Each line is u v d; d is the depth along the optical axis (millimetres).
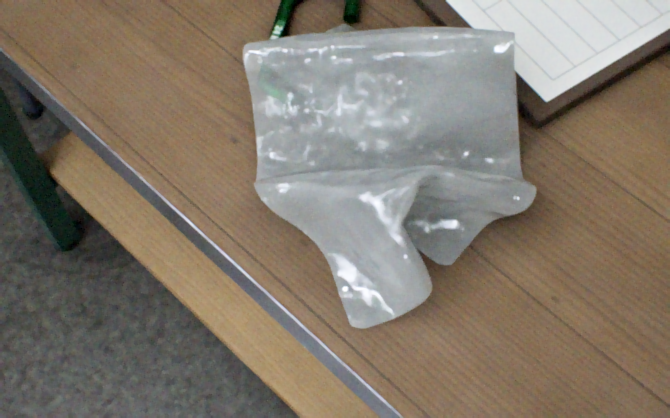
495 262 705
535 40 785
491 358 670
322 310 693
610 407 650
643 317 680
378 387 664
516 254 708
